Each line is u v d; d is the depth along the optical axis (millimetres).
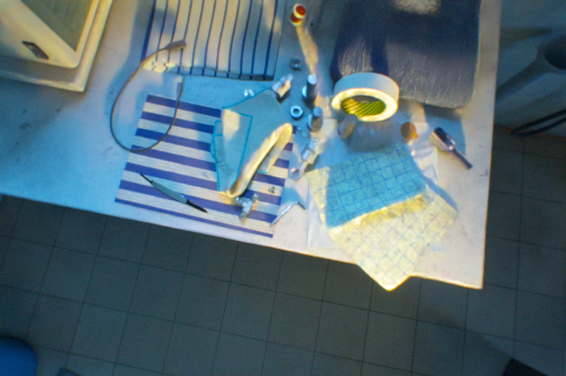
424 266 563
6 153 611
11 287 1344
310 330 1297
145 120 616
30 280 1348
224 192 561
